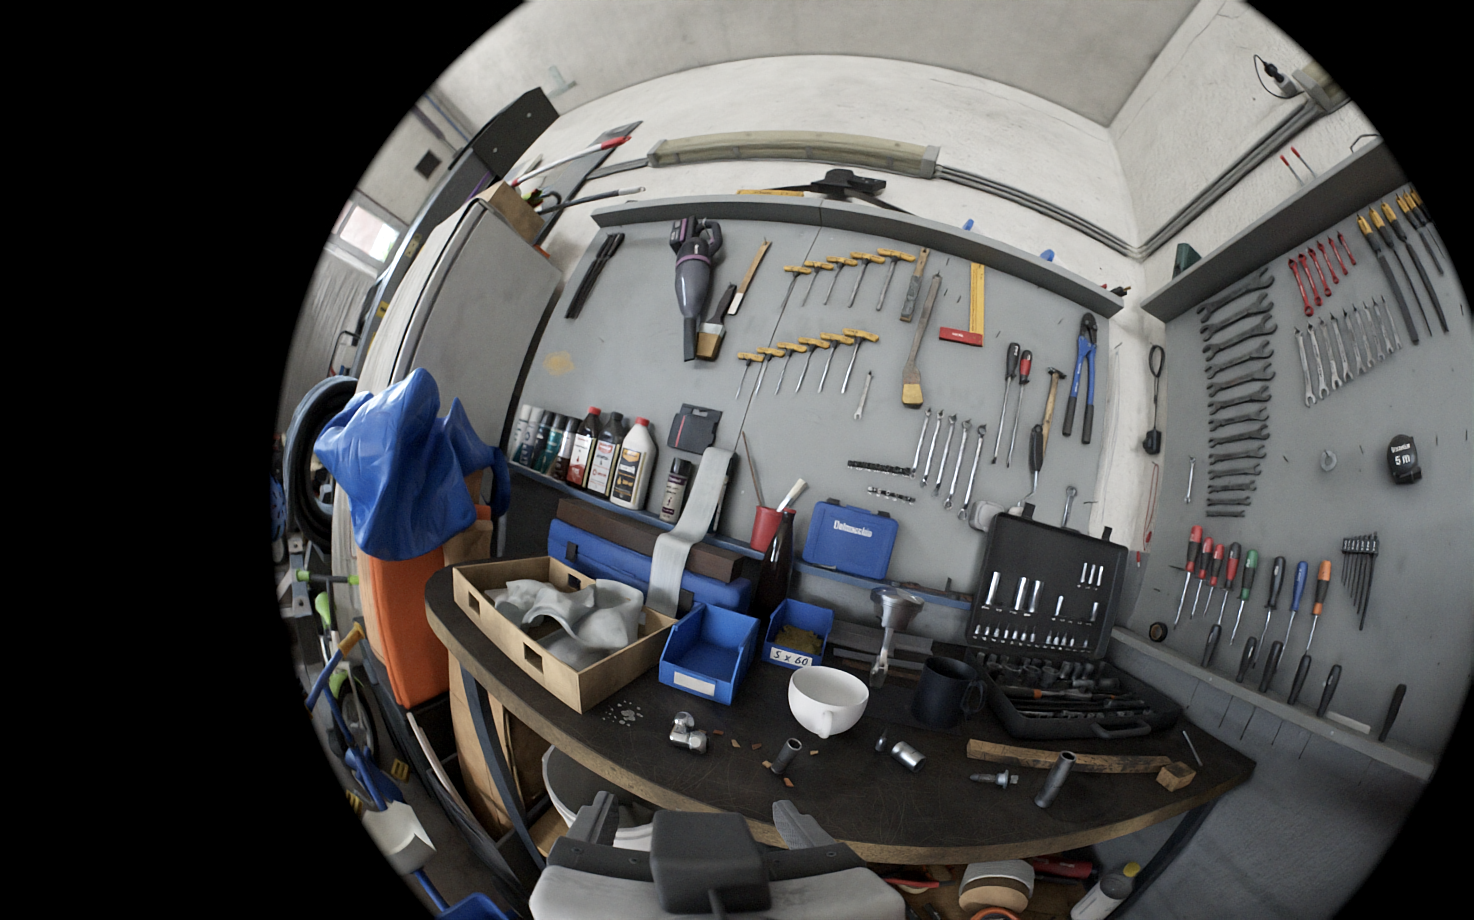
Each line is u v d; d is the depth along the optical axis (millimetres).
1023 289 926
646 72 771
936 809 280
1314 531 318
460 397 524
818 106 932
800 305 878
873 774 328
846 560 818
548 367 810
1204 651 493
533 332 768
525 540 823
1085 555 843
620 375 835
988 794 312
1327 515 290
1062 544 839
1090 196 1008
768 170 910
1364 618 158
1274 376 433
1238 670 392
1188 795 254
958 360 904
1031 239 970
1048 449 916
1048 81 888
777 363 870
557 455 768
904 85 971
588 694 255
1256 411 491
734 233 867
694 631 498
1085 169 1019
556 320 813
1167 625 675
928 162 864
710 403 855
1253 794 242
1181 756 361
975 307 904
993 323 915
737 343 863
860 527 822
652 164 846
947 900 439
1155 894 270
